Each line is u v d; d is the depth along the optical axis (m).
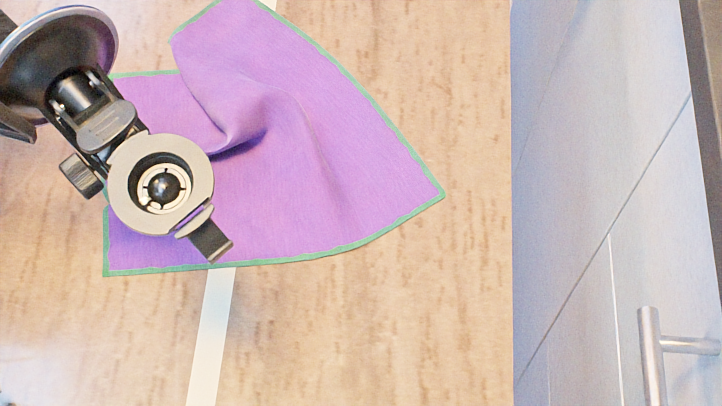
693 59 0.546
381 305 0.566
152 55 0.651
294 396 0.538
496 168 0.614
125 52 0.652
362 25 0.668
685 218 0.600
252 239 0.583
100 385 0.538
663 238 0.640
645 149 0.694
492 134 0.626
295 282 0.572
